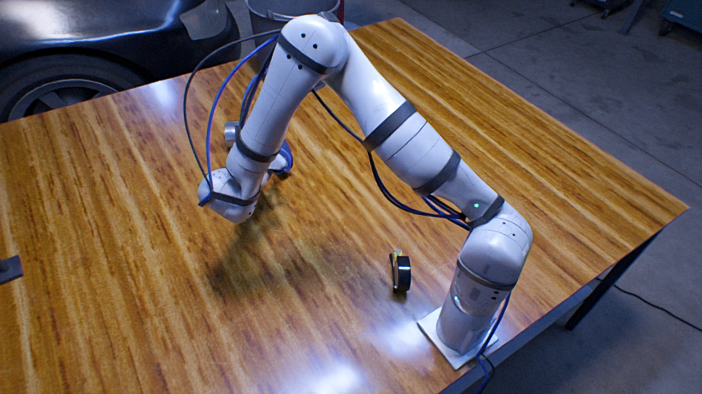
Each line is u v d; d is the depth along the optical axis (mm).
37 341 864
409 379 844
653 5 3842
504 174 1252
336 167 1243
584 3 3868
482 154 1308
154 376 828
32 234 1040
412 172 651
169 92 1459
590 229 1124
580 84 2945
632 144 2524
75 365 835
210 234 1062
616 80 3000
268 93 651
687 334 1717
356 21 3445
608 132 2593
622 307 1788
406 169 653
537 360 1620
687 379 1594
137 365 840
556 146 1349
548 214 1153
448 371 857
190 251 1026
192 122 1355
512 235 662
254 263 1010
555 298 980
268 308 934
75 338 872
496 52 3198
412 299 963
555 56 3194
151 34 1744
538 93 2849
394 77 1580
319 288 972
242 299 946
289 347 877
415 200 1168
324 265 1015
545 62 3128
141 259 1005
